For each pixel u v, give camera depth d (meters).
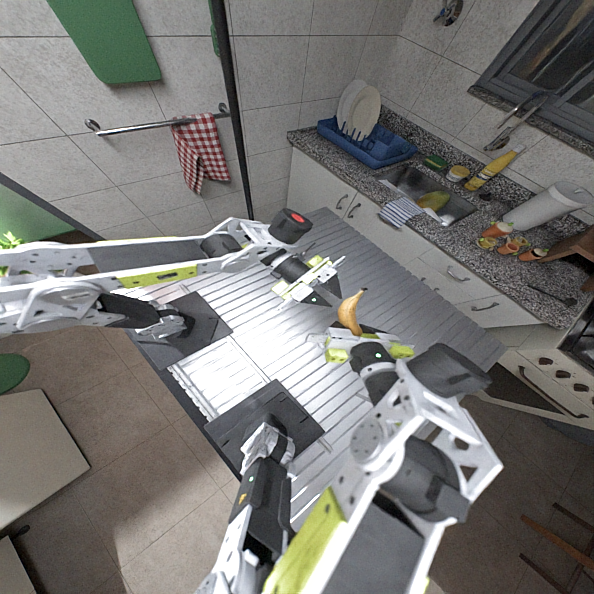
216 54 0.577
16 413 0.885
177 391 0.551
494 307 0.855
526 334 0.834
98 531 0.894
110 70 0.498
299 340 0.655
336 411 0.582
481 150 0.898
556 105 0.708
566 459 1.301
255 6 0.557
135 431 1.058
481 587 0.991
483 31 0.692
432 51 0.801
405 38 0.827
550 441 1.335
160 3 0.475
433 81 0.855
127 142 0.670
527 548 1.080
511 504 1.155
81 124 0.579
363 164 0.932
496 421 1.341
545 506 1.174
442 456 0.164
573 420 0.816
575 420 0.809
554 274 0.795
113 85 0.547
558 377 0.707
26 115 0.514
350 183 0.900
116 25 0.448
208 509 0.972
